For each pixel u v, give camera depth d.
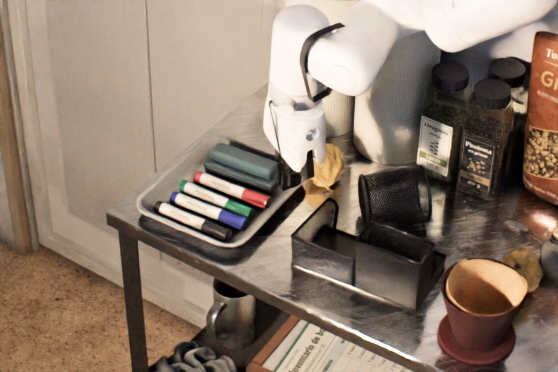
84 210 2.945
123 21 2.547
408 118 1.929
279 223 1.847
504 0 1.366
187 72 2.503
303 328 2.186
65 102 2.791
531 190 1.901
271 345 2.149
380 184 1.934
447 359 1.605
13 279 2.985
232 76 2.432
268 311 2.268
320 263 1.769
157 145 2.666
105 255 2.981
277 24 1.542
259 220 1.829
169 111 2.591
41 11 2.692
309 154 1.656
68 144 2.859
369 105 1.936
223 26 2.383
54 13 2.669
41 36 2.733
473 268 1.642
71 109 2.790
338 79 1.511
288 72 1.562
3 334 2.816
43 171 2.957
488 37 1.418
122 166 2.775
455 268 1.628
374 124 1.947
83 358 2.761
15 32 2.738
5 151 2.893
